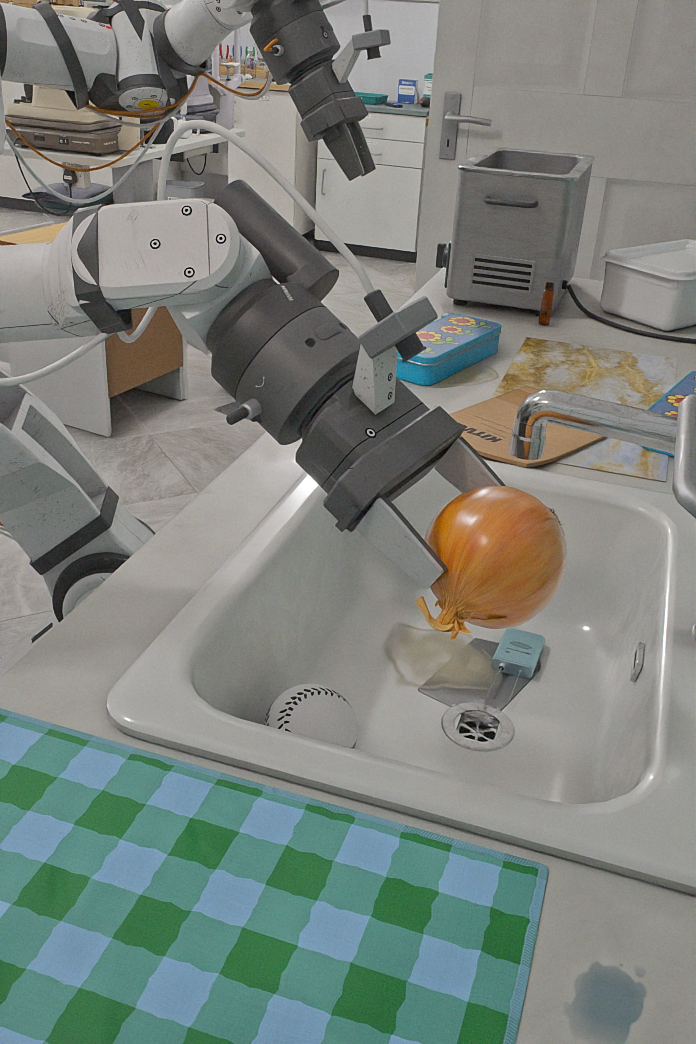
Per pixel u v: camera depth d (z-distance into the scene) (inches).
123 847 20.52
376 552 38.96
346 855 20.64
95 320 24.89
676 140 100.54
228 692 28.22
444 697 33.48
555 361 50.69
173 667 25.51
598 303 61.54
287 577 32.12
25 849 20.34
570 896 20.05
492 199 54.67
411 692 33.65
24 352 124.97
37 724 23.77
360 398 24.46
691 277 54.83
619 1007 17.85
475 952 18.70
